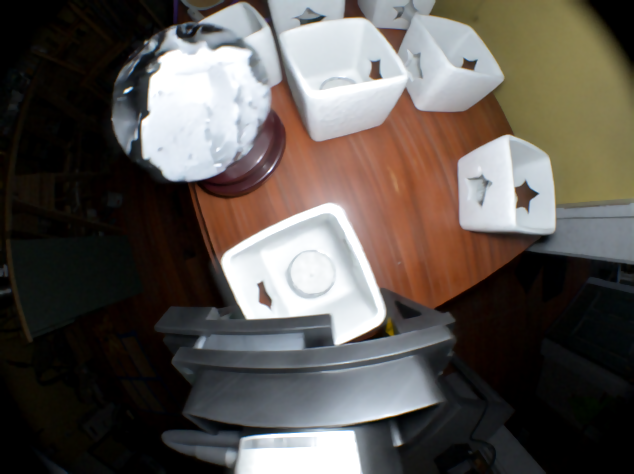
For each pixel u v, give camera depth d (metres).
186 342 0.074
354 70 0.156
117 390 1.018
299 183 0.170
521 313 0.918
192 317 0.077
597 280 0.761
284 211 0.171
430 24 0.100
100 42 0.330
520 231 0.100
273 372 0.054
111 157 0.860
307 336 0.070
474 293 0.917
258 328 0.070
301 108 0.128
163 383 0.983
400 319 0.095
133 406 1.021
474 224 0.143
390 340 0.057
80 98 0.704
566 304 0.908
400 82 0.099
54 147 0.811
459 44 0.117
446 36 0.112
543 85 0.112
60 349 0.664
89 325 0.987
